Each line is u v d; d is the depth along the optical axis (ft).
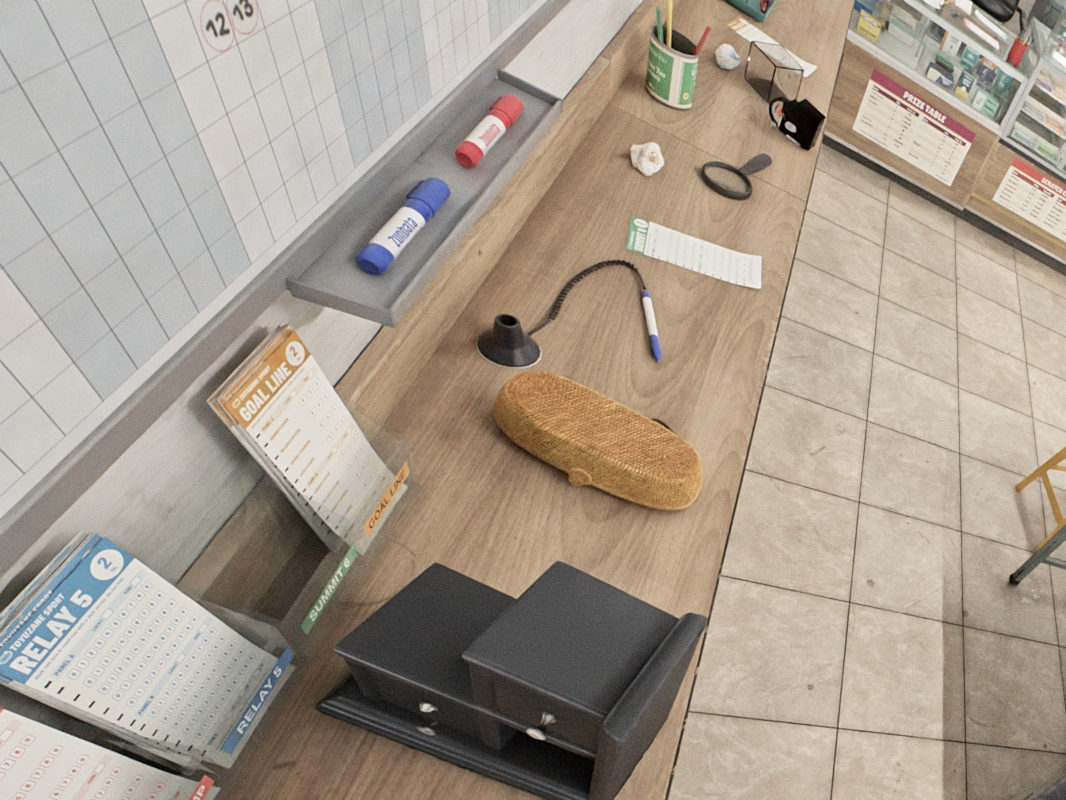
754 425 2.892
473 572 2.012
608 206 3.110
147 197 1.110
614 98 3.549
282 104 1.340
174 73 1.097
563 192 3.006
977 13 10.273
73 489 1.110
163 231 1.157
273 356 1.492
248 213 1.331
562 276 2.760
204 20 1.123
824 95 4.860
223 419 1.411
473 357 2.368
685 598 2.323
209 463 1.492
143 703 1.313
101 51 0.977
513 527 2.141
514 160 2.009
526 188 2.711
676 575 2.349
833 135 10.482
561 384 2.289
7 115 0.884
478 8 1.975
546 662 1.395
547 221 2.869
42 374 1.021
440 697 1.536
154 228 1.138
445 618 1.599
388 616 1.540
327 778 1.610
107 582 1.208
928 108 10.242
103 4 0.962
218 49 1.165
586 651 1.449
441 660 1.551
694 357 2.912
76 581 1.155
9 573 1.114
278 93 1.322
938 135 10.583
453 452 2.162
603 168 3.225
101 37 0.971
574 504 2.286
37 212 0.952
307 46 1.363
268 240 1.404
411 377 2.187
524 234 2.768
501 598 1.689
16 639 1.079
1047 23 16.391
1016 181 11.285
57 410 1.060
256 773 1.551
